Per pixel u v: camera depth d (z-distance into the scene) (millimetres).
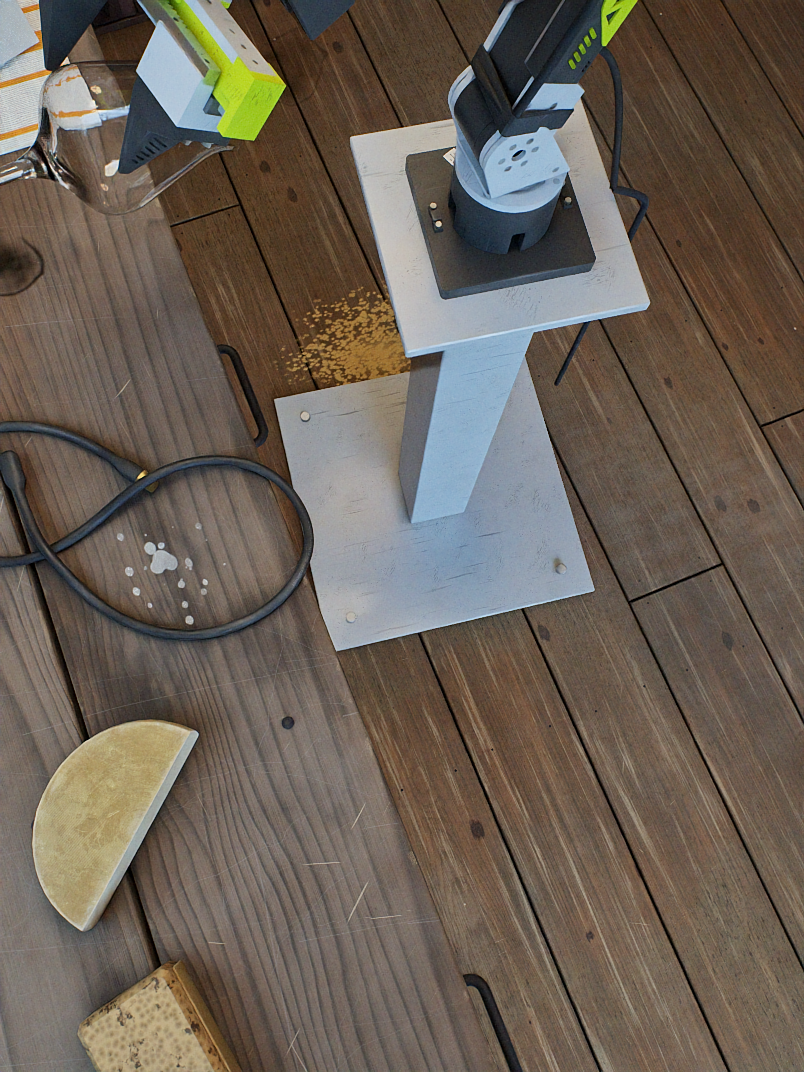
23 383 679
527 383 1666
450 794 1480
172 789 607
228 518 658
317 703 626
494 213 726
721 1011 1412
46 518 652
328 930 588
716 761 1512
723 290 1749
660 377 1695
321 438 1621
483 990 686
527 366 1675
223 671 629
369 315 1703
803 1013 1416
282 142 1795
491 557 1576
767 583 1598
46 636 630
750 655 1562
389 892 595
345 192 1771
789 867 1473
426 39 1875
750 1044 1401
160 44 415
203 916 587
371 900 594
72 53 758
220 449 671
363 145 820
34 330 690
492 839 1464
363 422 1632
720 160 1828
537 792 1487
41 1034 565
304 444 1616
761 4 1936
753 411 1685
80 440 660
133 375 684
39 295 698
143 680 625
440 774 1488
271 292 1707
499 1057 1381
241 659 631
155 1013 540
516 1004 1402
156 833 599
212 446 672
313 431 1623
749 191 1811
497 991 1406
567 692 1532
